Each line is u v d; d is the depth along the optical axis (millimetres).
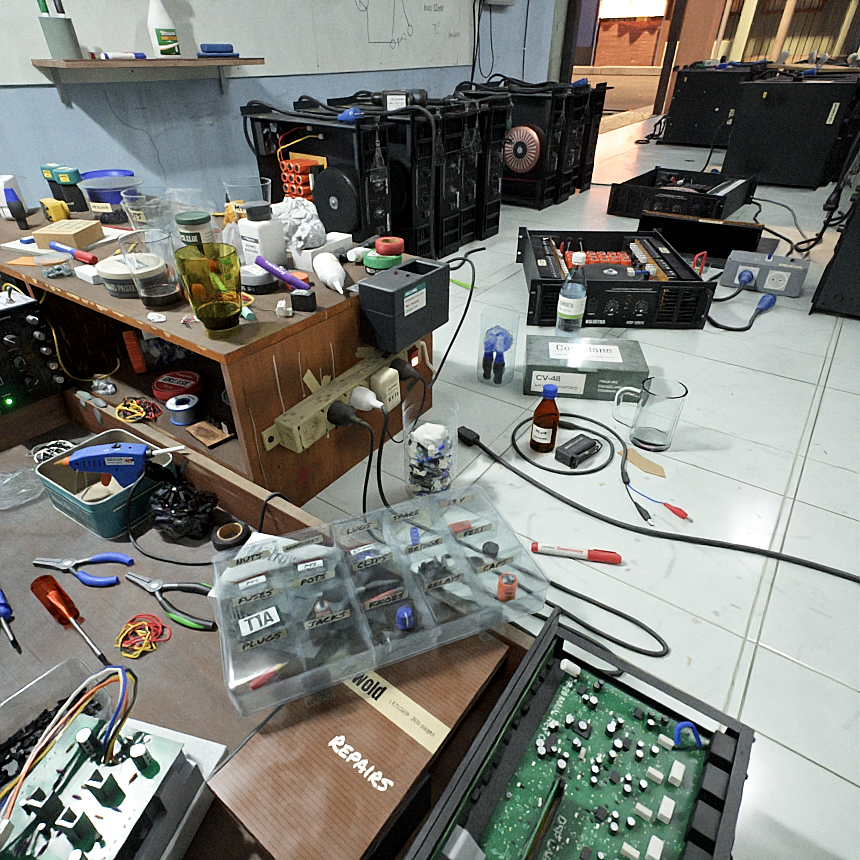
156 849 514
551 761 535
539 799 508
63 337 1116
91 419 1117
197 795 564
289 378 885
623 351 1346
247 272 947
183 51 1927
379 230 1851
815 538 956
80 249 1127
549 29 3792
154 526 877
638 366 1283
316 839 493
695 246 2160
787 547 939
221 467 919
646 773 527
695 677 747
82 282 992
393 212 2062
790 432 1213
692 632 803
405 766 541
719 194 2507
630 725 563
